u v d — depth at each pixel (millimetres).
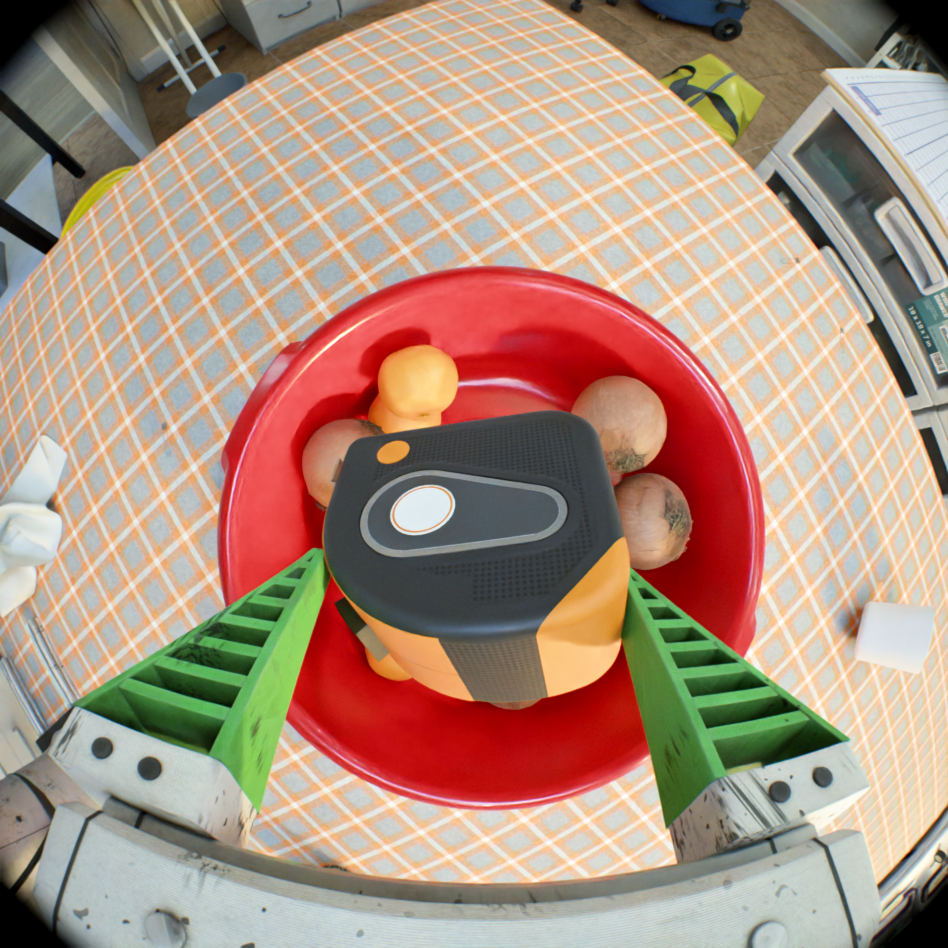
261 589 98
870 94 315
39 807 230
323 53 454
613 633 103
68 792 285
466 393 428
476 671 102
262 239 435
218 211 436
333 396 343
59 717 395
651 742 83
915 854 400
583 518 105
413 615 95
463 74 454
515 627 89
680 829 61
